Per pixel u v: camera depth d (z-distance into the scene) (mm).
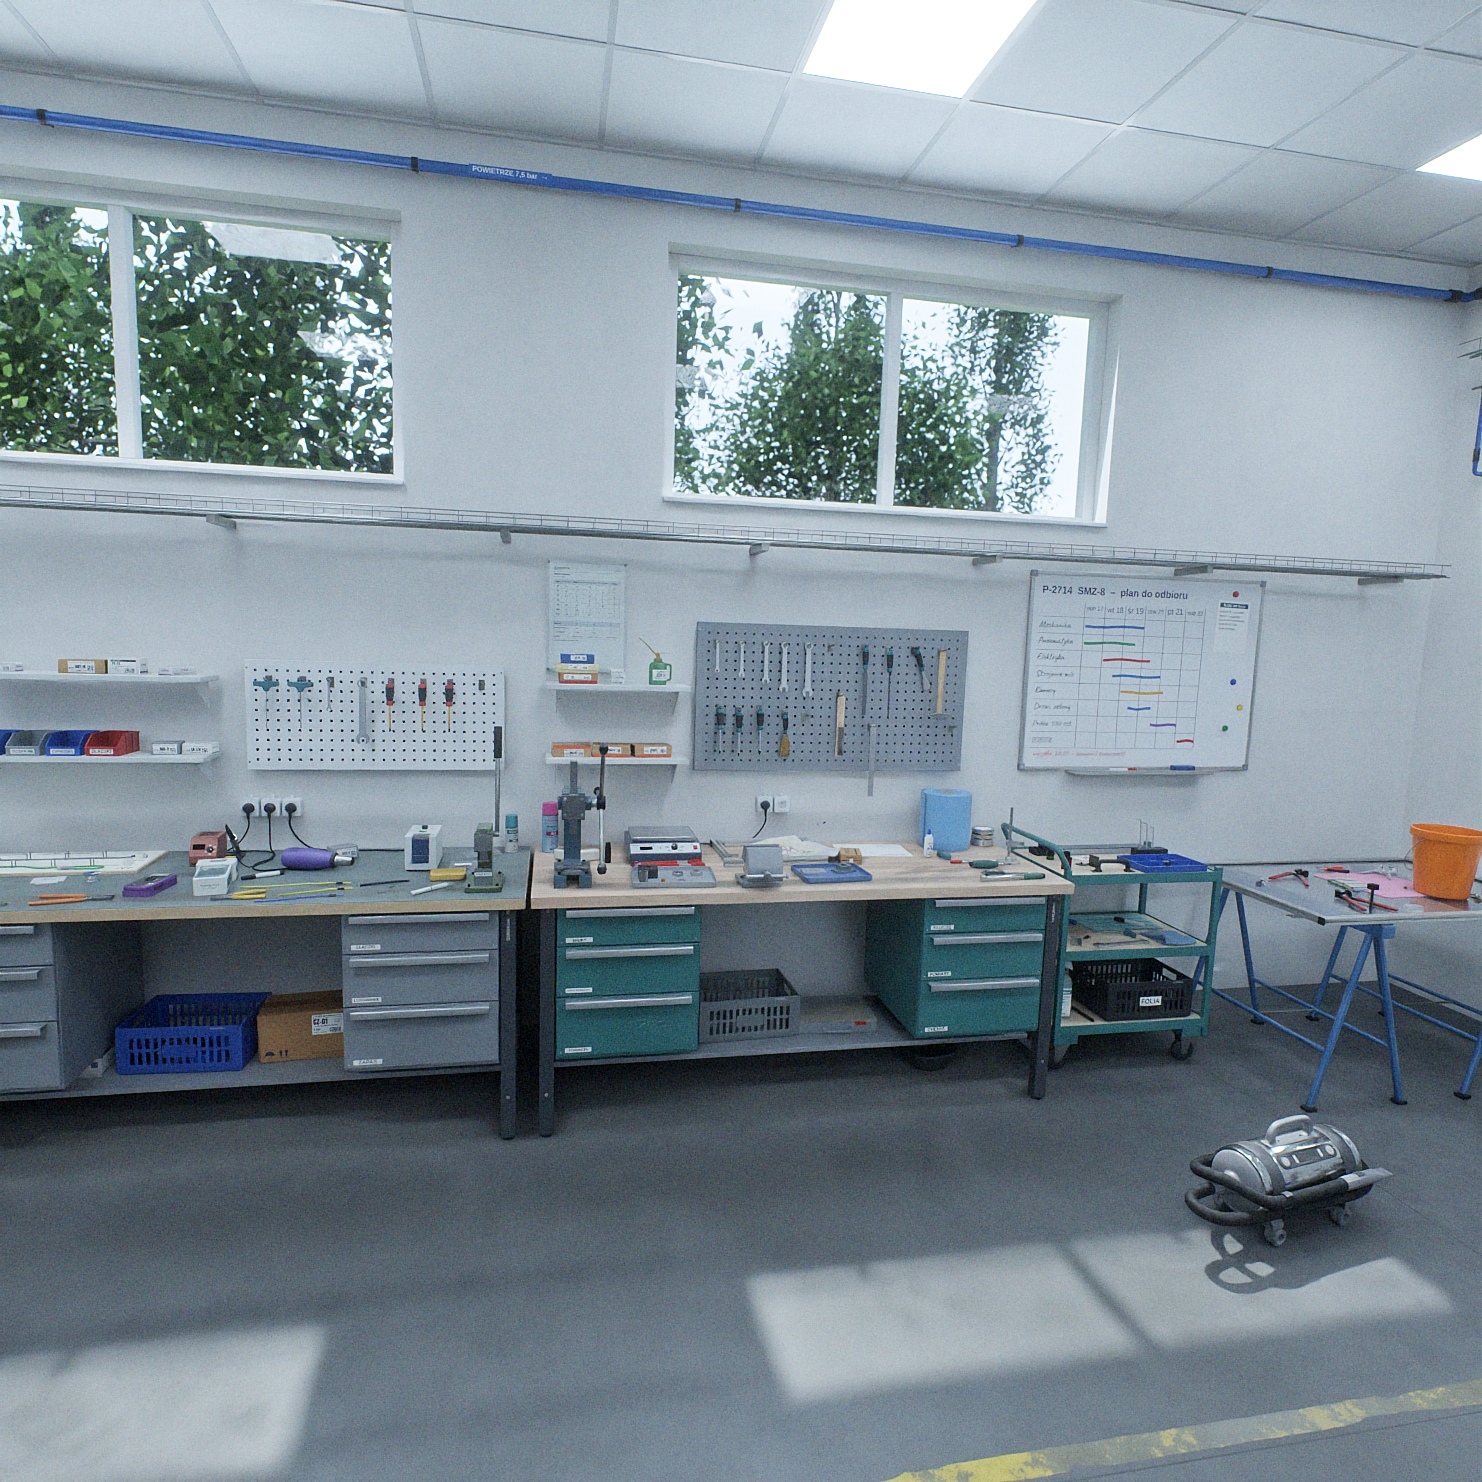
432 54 2975
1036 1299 2508
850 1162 3134
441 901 3010
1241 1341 2380
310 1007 3338
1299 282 4184
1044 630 4136
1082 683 4206
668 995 3233
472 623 3659
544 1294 2468
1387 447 4381
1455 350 4388
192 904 2879
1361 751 4567
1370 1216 2926
